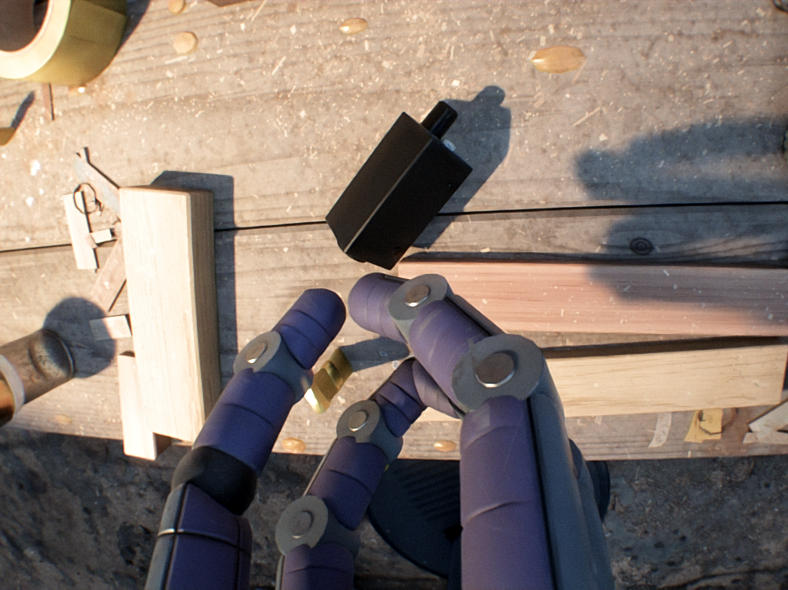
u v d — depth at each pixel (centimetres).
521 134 27.1
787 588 127.6
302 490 140.1
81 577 177.3
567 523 6.8
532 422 8.3
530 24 25.2
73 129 30.9
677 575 131.0
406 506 103.4
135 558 165.6
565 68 25.5
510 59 25.9
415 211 25.7
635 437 31.9
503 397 8.9
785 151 24.9
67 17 23.9
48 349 37.4
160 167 30.9
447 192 25.6
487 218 29.0
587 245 28.5
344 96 27.8
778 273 25.7
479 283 28.5
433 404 16.5
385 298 13.5
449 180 25.3
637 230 27.8
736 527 123.2
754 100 24.5
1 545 182.2
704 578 130.2
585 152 26.9
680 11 23.8
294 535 13.5
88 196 32.4
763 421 29.9
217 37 27.7
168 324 31.1
